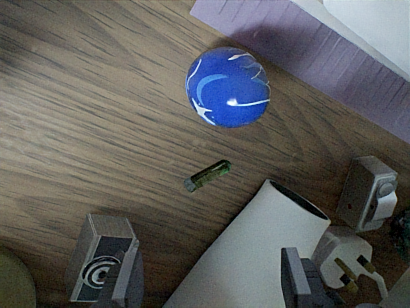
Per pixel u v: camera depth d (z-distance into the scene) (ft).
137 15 0.848
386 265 1.597
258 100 0.800
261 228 1.044
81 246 1.004
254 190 1.177
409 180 1.417
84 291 1.014
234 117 0.810
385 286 1.662
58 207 0.975
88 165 0.955
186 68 0.939
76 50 0.835
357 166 1.249
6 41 0.782
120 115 0.930
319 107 1.130
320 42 1.027
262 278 1.029
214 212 1.159
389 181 1.201
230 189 1.143
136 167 1.004
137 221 1.076
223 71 0.808
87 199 0.994
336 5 0.691
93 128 0.921
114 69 0.880
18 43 0.791
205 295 1.057
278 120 1.099
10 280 0.959
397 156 1.339
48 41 0.809
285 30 0.976
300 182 1.230
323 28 1.012
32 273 1.029
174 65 0.925
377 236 1.492
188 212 1.125
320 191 1.279
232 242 1.072
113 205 1.028
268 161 1.149
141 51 0.884
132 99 0.924
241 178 1.140
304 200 1.185
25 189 0.925
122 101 0.918
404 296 1.755
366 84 1.142
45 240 1.001
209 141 1.048
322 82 1.084
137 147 0.981
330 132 1.186
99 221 1.000
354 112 1.186
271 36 0.966
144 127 0.965
